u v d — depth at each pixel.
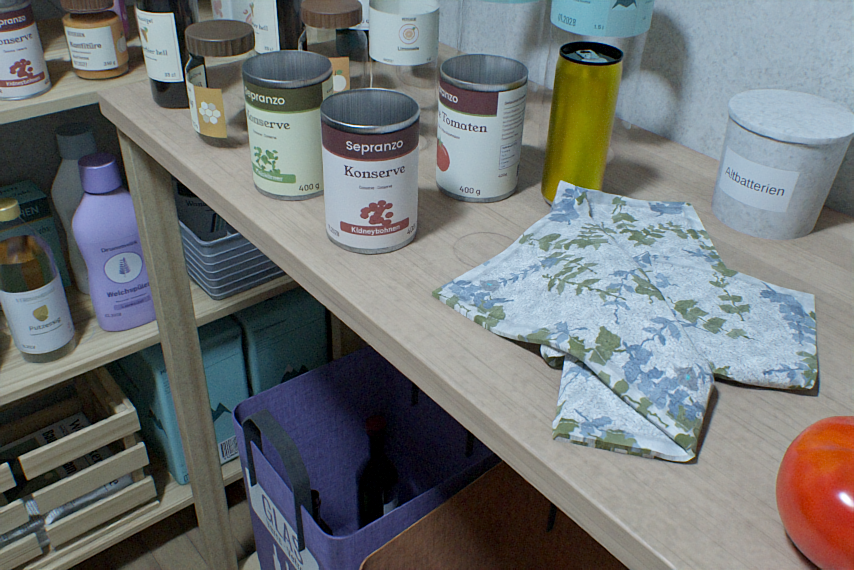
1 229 1.239
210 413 1.189
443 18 1.048
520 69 0.693
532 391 0.514
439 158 0.712
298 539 1.078
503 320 0.563
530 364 0.535
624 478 0.457
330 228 0.644
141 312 1.260
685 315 0.569
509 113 0.669
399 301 0.588
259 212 0.687
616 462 0.466
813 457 0.392
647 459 0.469
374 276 0.614
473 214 0.695
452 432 1.274
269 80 0.643
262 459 1.117
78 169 1.225
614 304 0.529
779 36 0.709
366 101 0.640
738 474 0.461
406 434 1.408
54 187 1.235
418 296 0.594
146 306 1.260
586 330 0.512
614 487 0.451
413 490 1.456
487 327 0.563
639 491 0.449
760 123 0.633
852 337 0.569
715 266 0.621
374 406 1.394
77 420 1.554
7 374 1.175
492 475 1.113
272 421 1.062
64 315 1.180
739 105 0.662
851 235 0.684
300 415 1.290
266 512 1.202
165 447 1.459
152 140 0.804
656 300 0.531
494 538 1.206
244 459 1.199
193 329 1.096
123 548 1.526
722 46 0.755
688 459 0.463
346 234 0.632
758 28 0.722
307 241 0.651
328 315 1.636
